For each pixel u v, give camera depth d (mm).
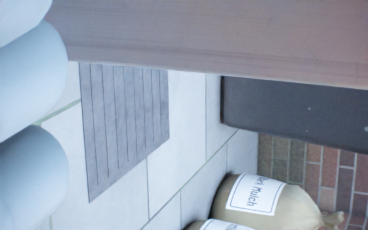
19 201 70
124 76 1436
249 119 2074
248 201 2125
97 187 1376
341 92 1892
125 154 1490
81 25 421
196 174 1992
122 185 1499
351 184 2566
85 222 1347
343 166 2557
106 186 1416
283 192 2147
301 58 366
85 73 1273
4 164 70
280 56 371
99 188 1386
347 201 2597
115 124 1424
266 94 2019
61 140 1220
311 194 2659
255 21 367
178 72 1751
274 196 2129
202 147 2016
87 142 1313
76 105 1259
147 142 1598
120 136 1451
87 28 421
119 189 1486
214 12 375
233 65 388
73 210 1293
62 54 63
